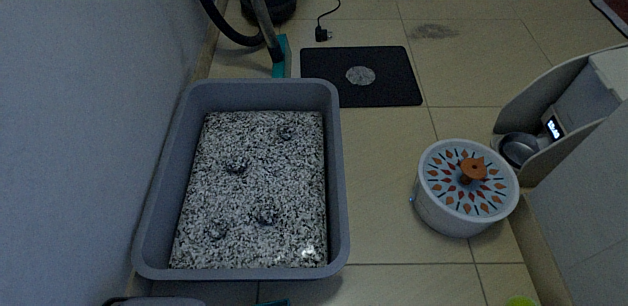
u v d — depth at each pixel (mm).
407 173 835
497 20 1248
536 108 827
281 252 662
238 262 649
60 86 436
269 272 564
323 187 759
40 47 404
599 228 531
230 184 754
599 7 1306
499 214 647
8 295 359
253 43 1079
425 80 1044
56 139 428
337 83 1028
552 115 798
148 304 470
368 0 1326
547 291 636
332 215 690
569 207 593
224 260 651
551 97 797
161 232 653
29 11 388
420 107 974
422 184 686
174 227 703
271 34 902
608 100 646
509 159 823
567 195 597
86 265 485
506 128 888
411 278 682
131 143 609
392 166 848
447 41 1167
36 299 396
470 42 1165
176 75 818
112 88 551
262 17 860
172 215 699
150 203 640
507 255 712
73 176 459
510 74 1065
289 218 699
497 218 641
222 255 653
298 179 763
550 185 639
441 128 926
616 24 1236
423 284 675
